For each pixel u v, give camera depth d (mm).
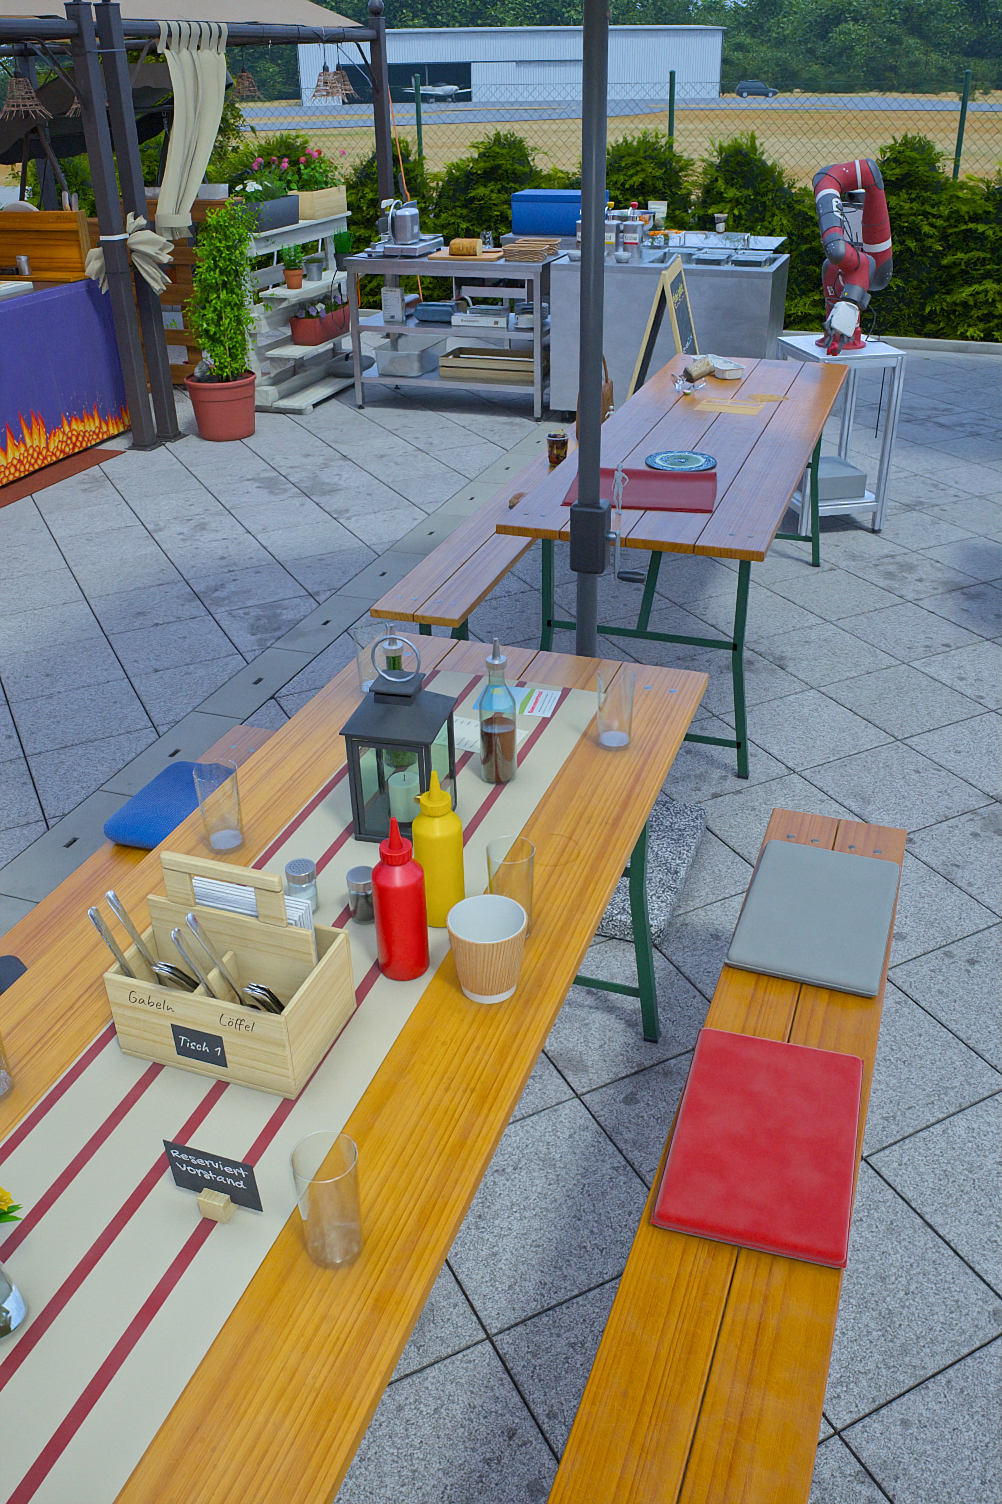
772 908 2138
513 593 4733
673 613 4540
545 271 6903
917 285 8783
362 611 4602
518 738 2141
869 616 4490
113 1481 1017
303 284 7149
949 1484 1740
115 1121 1376
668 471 3453
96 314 6491
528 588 4773
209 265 6233
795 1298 1493
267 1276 1197
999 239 8455
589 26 2178
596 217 2340
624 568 4947
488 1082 1425
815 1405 1370
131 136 6033
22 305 5954
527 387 6888
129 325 6315
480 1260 2099
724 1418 1359
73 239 6342
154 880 1790
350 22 8078
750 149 8681
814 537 4874
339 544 5248
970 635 4333
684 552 3005
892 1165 2263
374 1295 1177
